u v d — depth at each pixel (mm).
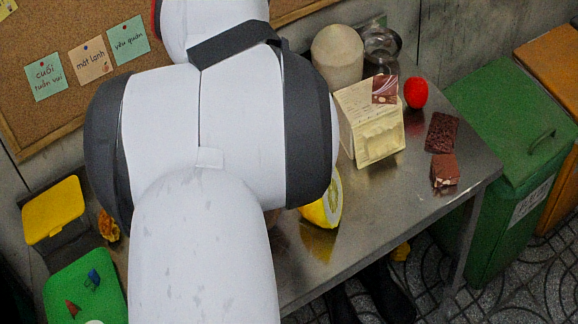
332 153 376
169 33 406
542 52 1499
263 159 358
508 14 1507
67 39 864
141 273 288
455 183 959
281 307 853
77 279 921
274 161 360
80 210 946
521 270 1694
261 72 373
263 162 359
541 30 1663
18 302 1142
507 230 1422
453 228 1652
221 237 286
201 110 353
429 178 979
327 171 377
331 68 1083
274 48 397
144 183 336
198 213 285
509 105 1373
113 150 342
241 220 297
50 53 860
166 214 285
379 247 901
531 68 1462
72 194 973
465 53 1510
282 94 364
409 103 1061
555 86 1401
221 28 399
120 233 982
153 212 289
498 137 1307
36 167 994
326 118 369
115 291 895
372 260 910
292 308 868
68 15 839
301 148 359
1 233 1034
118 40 923
